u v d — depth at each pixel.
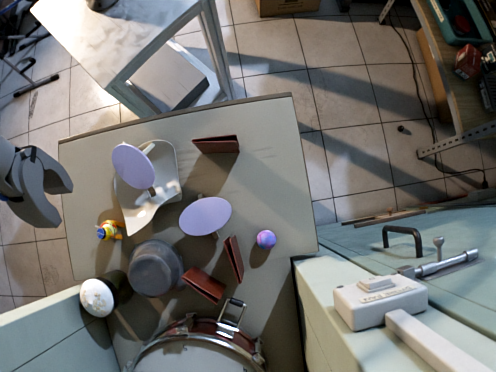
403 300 0.232
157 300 0.634
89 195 0.651
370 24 1.462
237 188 0.640
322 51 1.463
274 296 0.626
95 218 0.648
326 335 0.310
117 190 0.632
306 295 0.458
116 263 0.641
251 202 0.637
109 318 0.636
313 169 1.434
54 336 0.438
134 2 0.645
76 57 0.643
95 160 0.655
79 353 0.496
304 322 0.541
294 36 1.472
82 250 0.646
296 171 0.637
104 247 0.644
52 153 1.491
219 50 0.950
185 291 0.633
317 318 0.366
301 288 0.521
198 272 0.603
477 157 1.402
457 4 1.014
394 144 1.425
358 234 0.840
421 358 0.161
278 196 0.636
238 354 0.500
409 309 0.231
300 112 1.450
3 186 0.354
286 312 0.623
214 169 0.643
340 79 1.452
